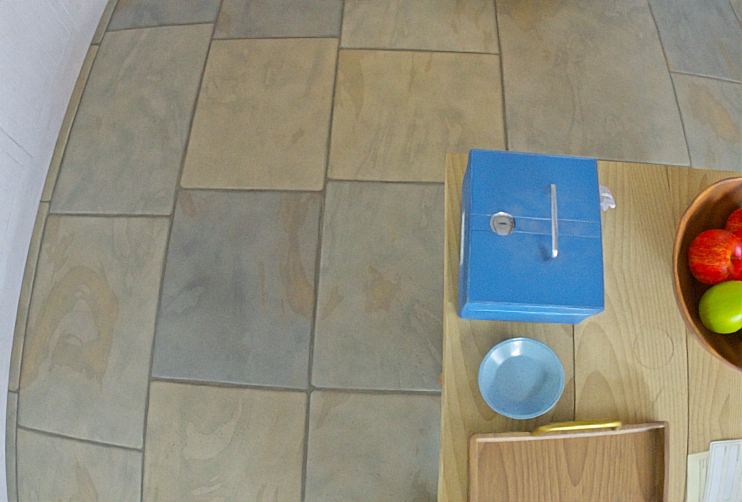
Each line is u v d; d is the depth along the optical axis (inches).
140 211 63.35
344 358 57.37
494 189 26.64
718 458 25.16
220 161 65.17
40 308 59.61
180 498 52.63
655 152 64.52
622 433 25.84
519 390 26.82
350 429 54.97
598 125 65.83
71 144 66.76
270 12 72.71
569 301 24.76
